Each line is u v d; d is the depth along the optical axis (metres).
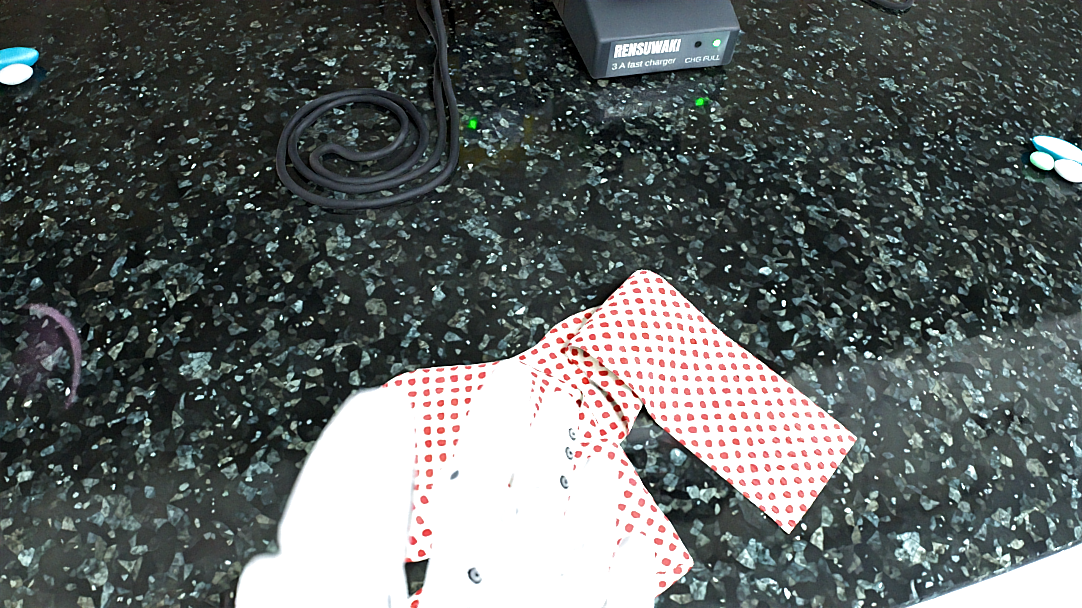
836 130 0.519
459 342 0.399
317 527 0.081
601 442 0.356
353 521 0.081
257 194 0.449
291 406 0.371
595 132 0.498
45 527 0.324
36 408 0.358
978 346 0.420
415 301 0.412
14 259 0.410
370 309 0.407
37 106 0.486
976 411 0.394
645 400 0.376
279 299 0.406
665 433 0.376
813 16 0.602
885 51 0.583
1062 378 0.410
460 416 0.369
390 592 0.077
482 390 0.180
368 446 0.090
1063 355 0.420
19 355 0.374
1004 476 0.372
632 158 0.486
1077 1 0.681
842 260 0.449
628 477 0.348
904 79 0.563
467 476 0.156
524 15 0.570
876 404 0.393
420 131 0.482
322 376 0.381
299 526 0.082
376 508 0.082
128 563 0.319
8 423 0.352
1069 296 0.448
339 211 0.445
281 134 0.479
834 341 0.415
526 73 0.529
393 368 0.387
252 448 0.356
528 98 0.513
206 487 0.343
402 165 0.462
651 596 0.193
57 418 0.356
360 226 0.439
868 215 0.473
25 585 0.307
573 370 0.391
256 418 0.365
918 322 0.426
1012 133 0.538
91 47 0.525
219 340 0.389
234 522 0.335
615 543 0.329
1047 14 0.655
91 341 0.383
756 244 0.452
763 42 0.573
